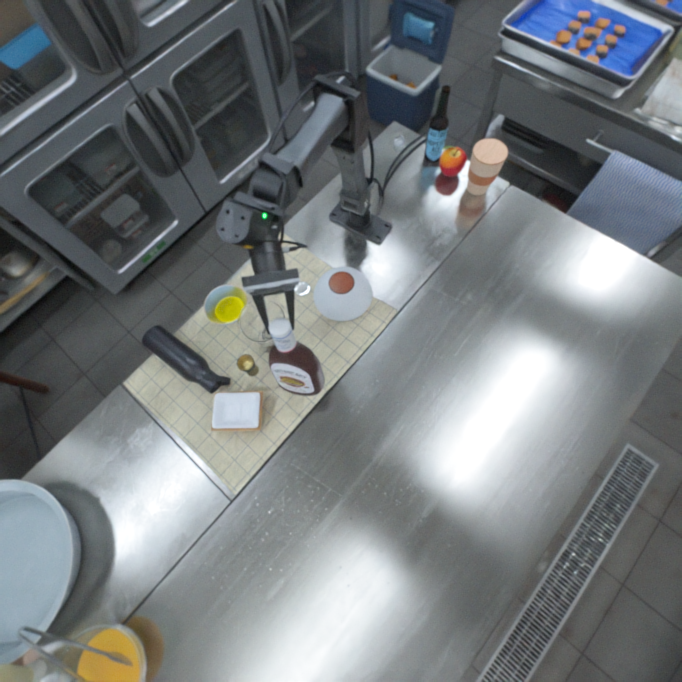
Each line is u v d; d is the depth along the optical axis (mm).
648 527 1495
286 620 806
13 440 1834
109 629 792
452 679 748
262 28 1642
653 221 1337
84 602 848
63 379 1926
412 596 803
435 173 1189
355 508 873
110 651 779
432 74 2056
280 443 937
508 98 1443
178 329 1070
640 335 958
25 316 2076
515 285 1034
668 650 1350
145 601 840
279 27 1630
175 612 828
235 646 797
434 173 1189
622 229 1434
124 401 1008
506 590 793
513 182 1896
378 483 887
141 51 1337
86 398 1880
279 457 926
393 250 1103
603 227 1481
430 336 1003
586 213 1501
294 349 751
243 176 2076
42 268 1931
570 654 1375
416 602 799
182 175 1777
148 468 942
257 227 610
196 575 850
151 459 949
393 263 1088
